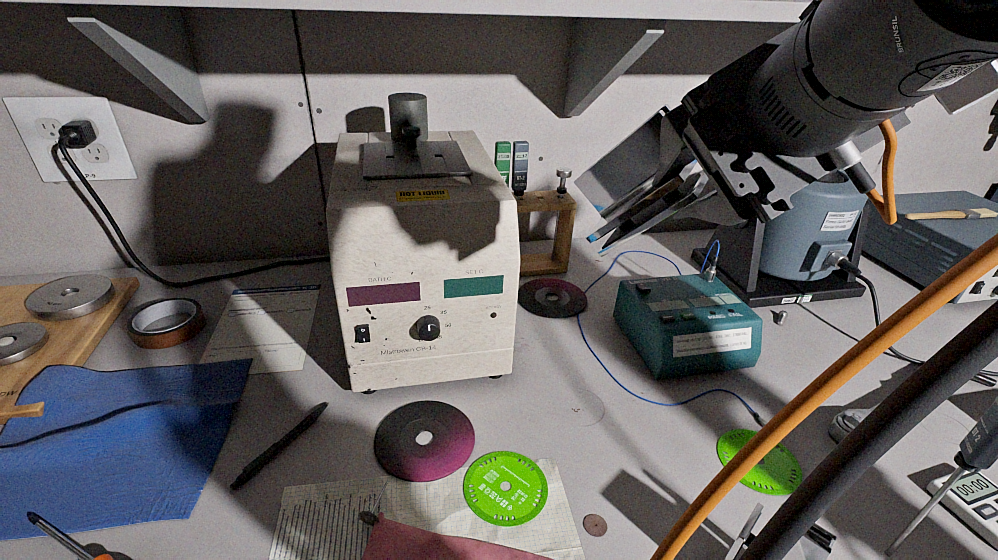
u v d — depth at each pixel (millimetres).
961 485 535
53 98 724
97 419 584
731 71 253
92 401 604
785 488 542
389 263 534
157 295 802
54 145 756
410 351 602
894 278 941
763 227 808
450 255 546
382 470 543
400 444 570
